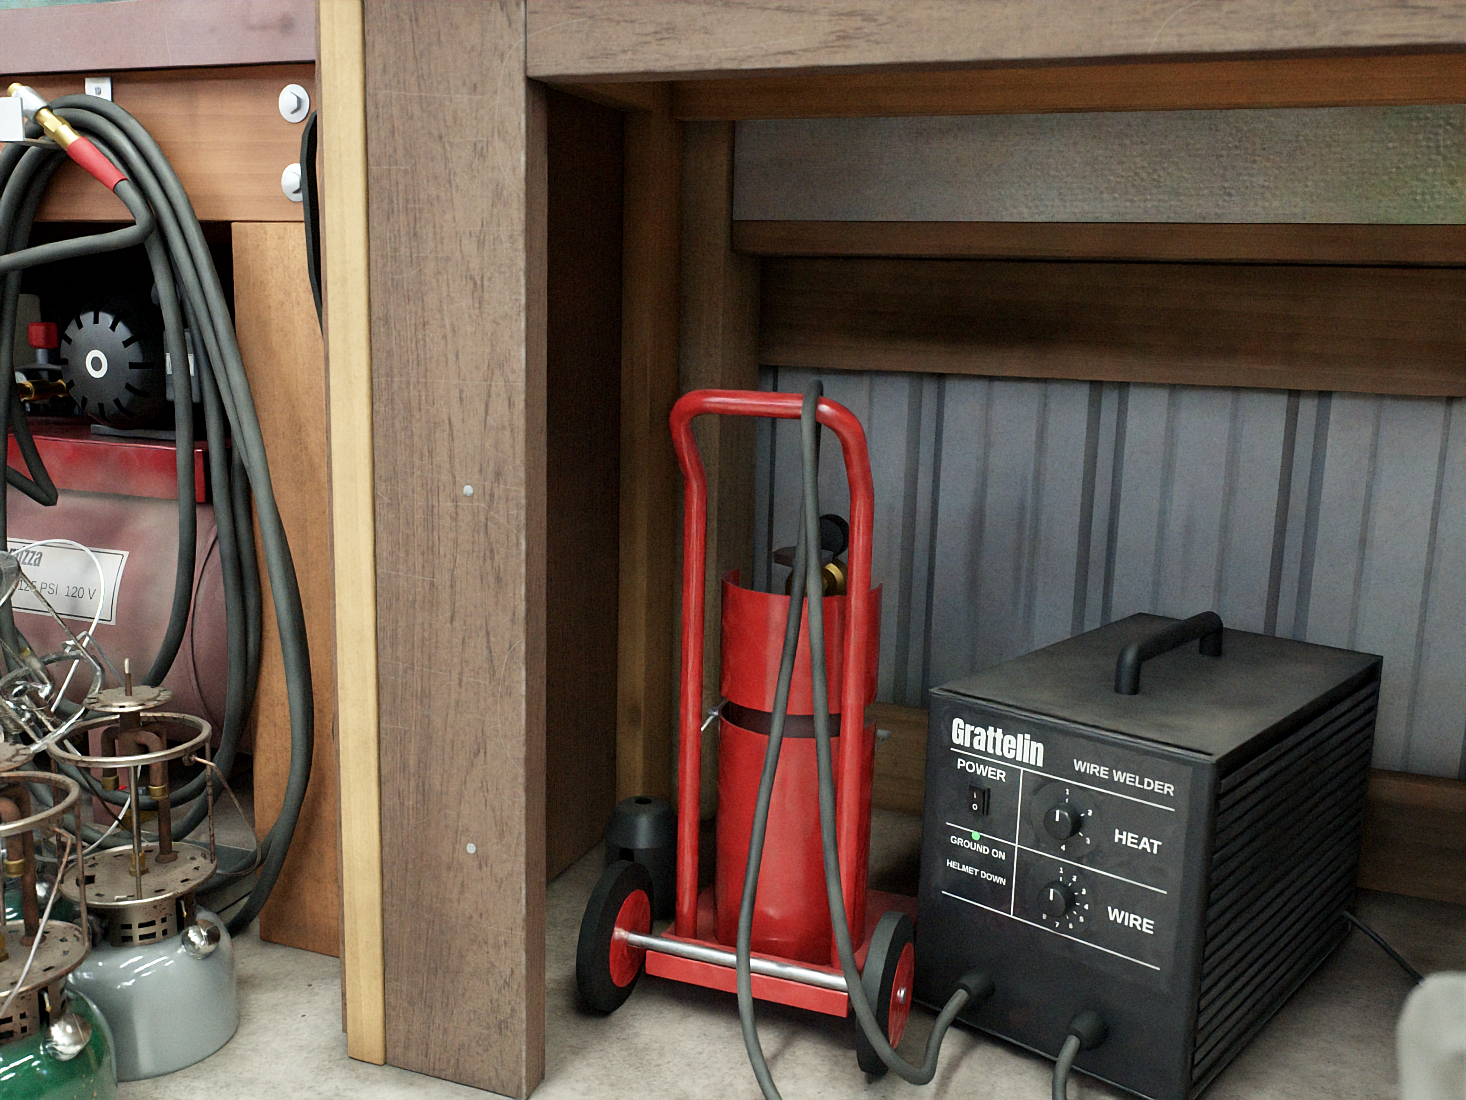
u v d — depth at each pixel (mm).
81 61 1263
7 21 1287
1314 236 1406
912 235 1556
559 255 1422
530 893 1108
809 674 1231
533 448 1045
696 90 1549
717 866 1323
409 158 1027
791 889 1269
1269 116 1406
